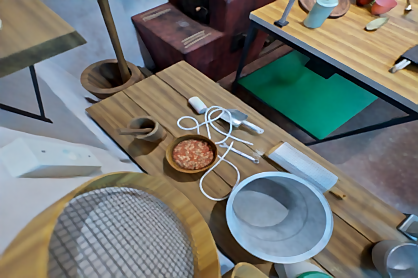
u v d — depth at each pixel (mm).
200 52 1091
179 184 503
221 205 481
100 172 341
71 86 866
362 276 419
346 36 715
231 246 442
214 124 580
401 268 419
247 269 301
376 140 1397
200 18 1082
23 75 484
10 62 185
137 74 787
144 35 1219
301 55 1462
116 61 818
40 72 648
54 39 190
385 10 730
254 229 433
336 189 483
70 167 239
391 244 397
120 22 1122
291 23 746
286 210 475
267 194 492
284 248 352
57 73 882
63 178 246
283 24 725
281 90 1317
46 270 98
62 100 556
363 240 449
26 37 188
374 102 1542
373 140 1397
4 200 161
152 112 598
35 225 130
